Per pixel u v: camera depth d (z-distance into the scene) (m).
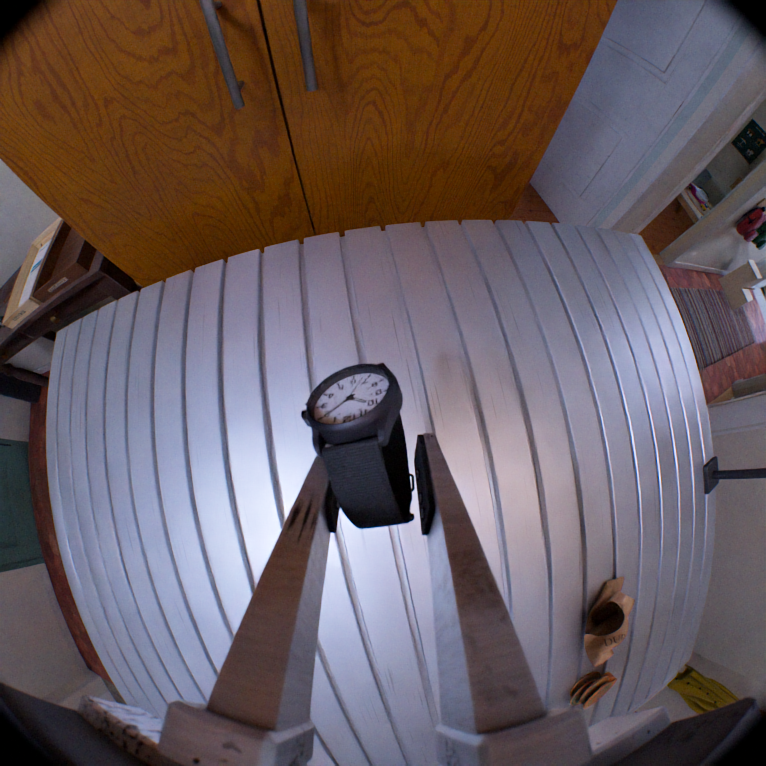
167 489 0.274
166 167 0.244
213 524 0.268
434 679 0.221
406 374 0.317
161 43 0.083
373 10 0.121
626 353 0.334
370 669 0.226
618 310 0.353
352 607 0.251
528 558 0.266
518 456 0.297
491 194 0.439
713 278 1.524
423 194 0.430
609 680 0.179
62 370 0.304
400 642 0.238
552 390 0.317
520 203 1.472
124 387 0.304
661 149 0.548
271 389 0.309
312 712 0.196
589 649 0.193
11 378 0.791
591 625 0.221
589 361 0.328
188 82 0.147
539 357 0.327
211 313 0.332
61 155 0.122
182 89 0.151
